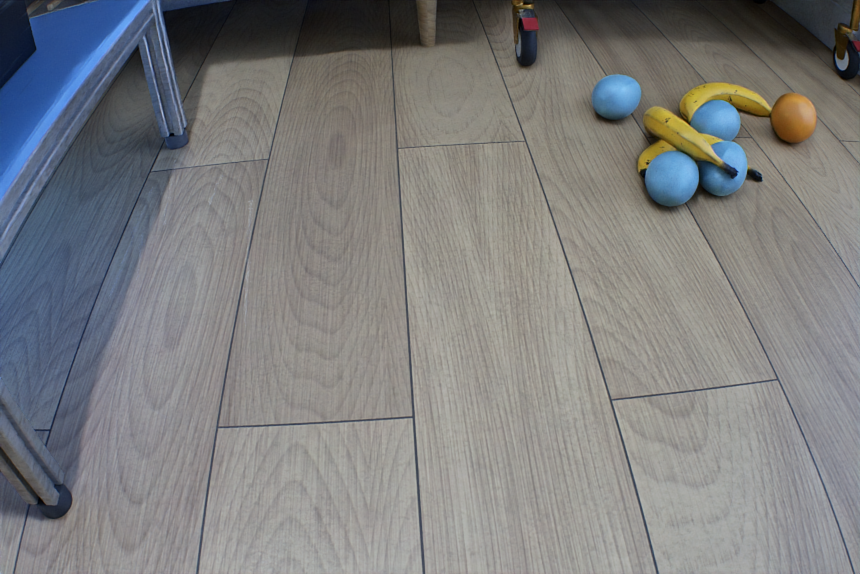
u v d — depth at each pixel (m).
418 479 0.503
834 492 0.461
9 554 0.447
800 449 0.495
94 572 0.443
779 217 0.721
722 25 1.173
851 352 0.566
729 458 0.497
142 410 0.558
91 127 0.954
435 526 0.473
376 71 1.018
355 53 1.075
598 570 0.440
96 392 0.573
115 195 0.806
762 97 0.945
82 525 0.473
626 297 0.636
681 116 0.893
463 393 0.562
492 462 0.511
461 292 0.650
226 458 0.521
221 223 0.748
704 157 0.708
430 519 0.478
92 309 0.654
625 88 0.843
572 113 0.900
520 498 0.487
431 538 0.466
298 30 1.172
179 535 0.470
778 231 0.702
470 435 0.531
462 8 1.217
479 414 0.545
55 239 0.747
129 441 0.534
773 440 0.505
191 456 0.523
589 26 1.142
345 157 0.835
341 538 0.469
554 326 0.612
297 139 0.875
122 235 0.743
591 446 0.516
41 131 0.480
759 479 0.480
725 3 1.278
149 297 0.663
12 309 0.659
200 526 0.476
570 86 0.961
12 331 0.634
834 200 0.745
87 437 0.536
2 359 0.605
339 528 0.475
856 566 0.409
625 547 0.451
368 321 0.627
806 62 1.063
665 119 0.729
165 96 0.825
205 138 0.894
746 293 0.632
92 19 0.665
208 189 0.801
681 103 0.880
